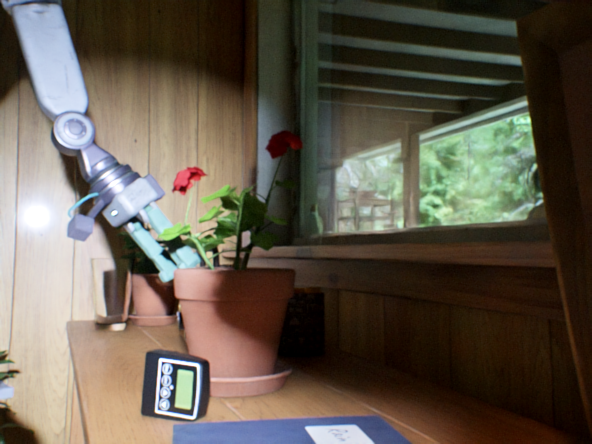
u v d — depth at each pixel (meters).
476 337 0.829
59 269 1.709
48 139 1.716
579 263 0.495
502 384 0.783
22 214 1.686
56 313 1.701
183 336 1.123
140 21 1.815
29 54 0.833
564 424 0.694
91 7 1.772
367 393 0.754
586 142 0.471
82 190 1.737
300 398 0.724
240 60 1.911
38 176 1.703
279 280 0.745
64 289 1.711
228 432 0.553
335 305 1.242
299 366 0.925
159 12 1.835
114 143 1.772
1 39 1.693
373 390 0.771
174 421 0.628
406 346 0.990
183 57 1.852
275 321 0.757
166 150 1.820
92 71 1.763
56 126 0.830
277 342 0.772
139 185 0.841
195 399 0.623
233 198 0.776
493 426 0.626
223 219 0.742
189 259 0.852
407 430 0.602
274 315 0.753
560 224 0.506
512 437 0.592
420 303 0.955
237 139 1.895
